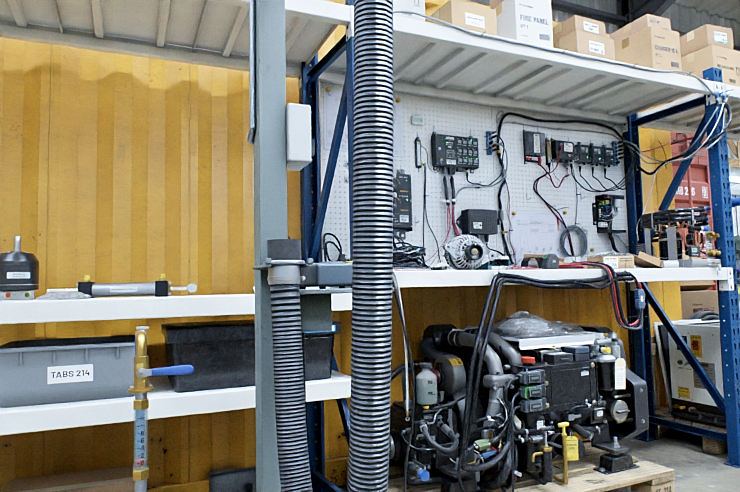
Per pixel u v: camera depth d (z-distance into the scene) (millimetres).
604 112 3319
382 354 883
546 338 2325
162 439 2314
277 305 1214
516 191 3032
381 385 882
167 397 1663
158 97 2412
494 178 2976
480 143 2955
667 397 3318
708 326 3029
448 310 2901
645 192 3622
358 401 885
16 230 2154
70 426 1551
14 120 2179
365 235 882
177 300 1694
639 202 3376
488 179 2959
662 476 2277
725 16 8697
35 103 2191
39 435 2103
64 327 2179
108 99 2306
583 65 2486
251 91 1376
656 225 2920
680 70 2802
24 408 1536
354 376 891
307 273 1370
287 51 2343
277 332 1208
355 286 893
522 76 2743
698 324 3310
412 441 2185
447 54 2463
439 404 2284
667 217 2837
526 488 2137
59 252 2182
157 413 1647
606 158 3273
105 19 2070
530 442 2160
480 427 2087
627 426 2494
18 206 2162
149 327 2327
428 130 2826
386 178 890
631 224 3337
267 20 1377
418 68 2614
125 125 2314
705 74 2911
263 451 1292
